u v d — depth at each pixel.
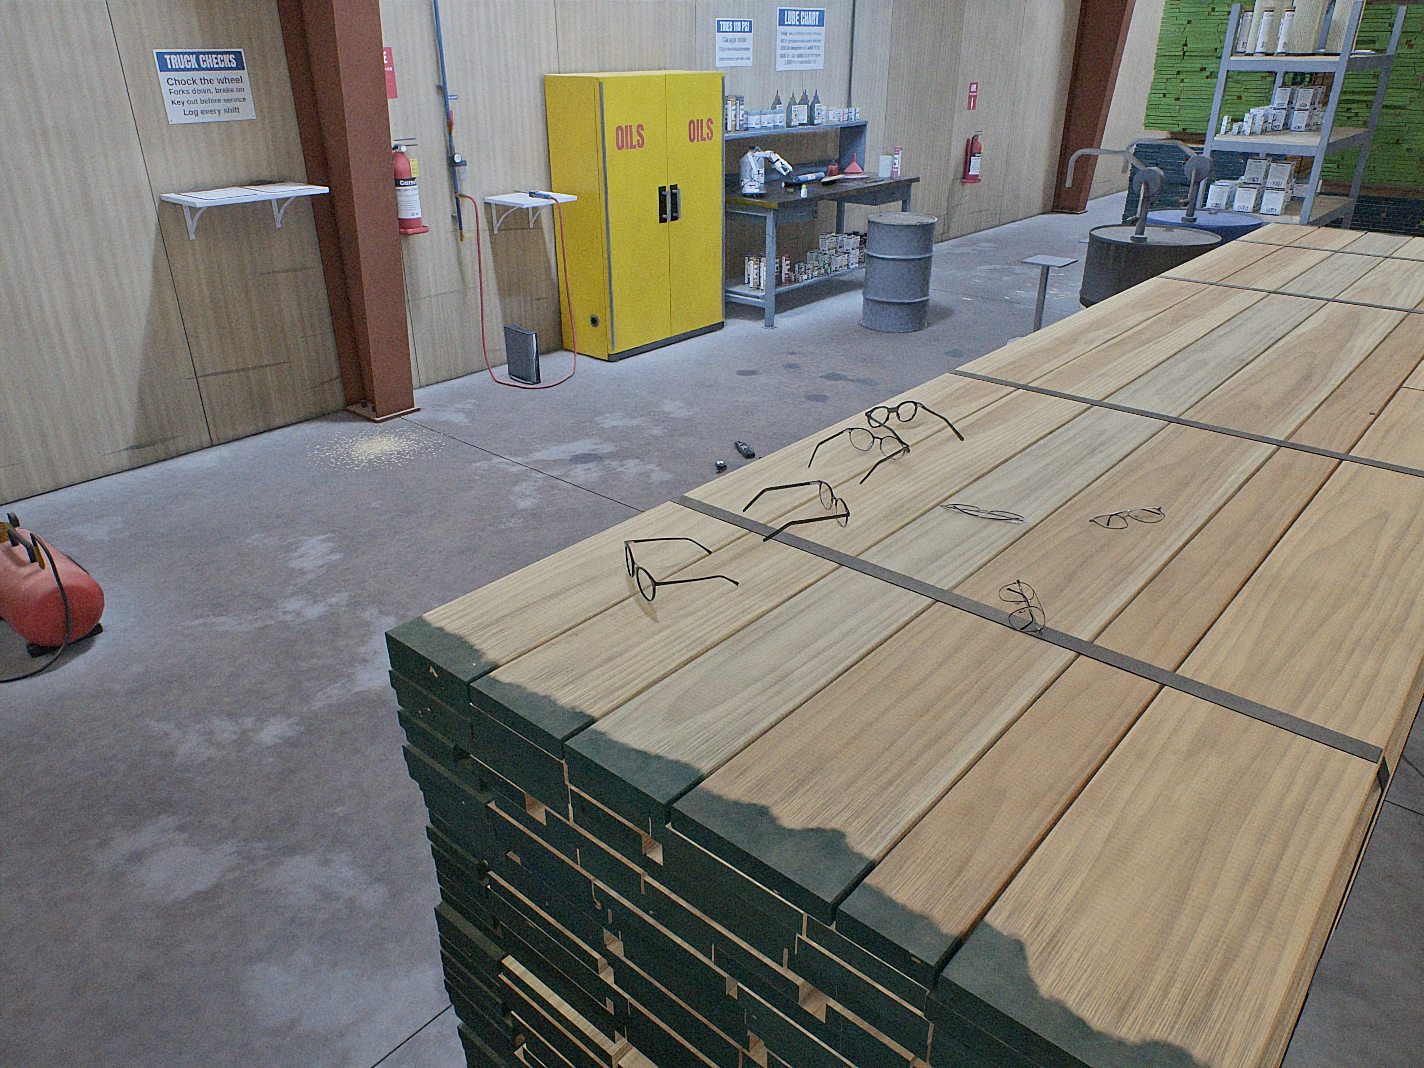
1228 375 2.304
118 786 2.750
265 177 4.845
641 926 1.137
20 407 4.340
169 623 3.514
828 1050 0.978
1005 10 9.650
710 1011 1.136
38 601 3.191
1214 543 1.542
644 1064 1.302
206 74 4.516
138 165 4.418
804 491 1.718
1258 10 5.368
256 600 3.657
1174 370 2.339
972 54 9.423
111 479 4.659
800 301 7.777
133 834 2.584
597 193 5.885
